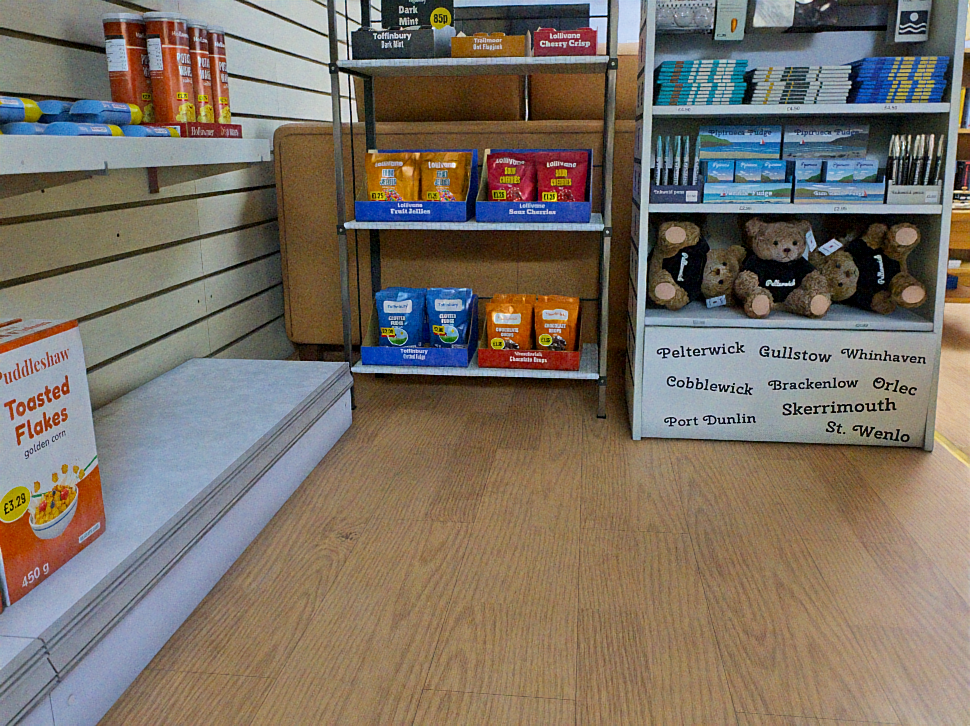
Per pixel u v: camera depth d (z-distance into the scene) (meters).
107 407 1.637
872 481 1.667
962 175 3.784
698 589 1.266
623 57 2.304
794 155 1.928
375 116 2.467
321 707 1.004
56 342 0.993
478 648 1.120
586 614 1.200
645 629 1.162
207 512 1.237
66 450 1.017
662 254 1.926
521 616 1.196
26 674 0.840
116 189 1.677
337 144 1.965
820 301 1.818
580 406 2.153
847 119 2.049
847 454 1.813
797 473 1.709
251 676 1.063
